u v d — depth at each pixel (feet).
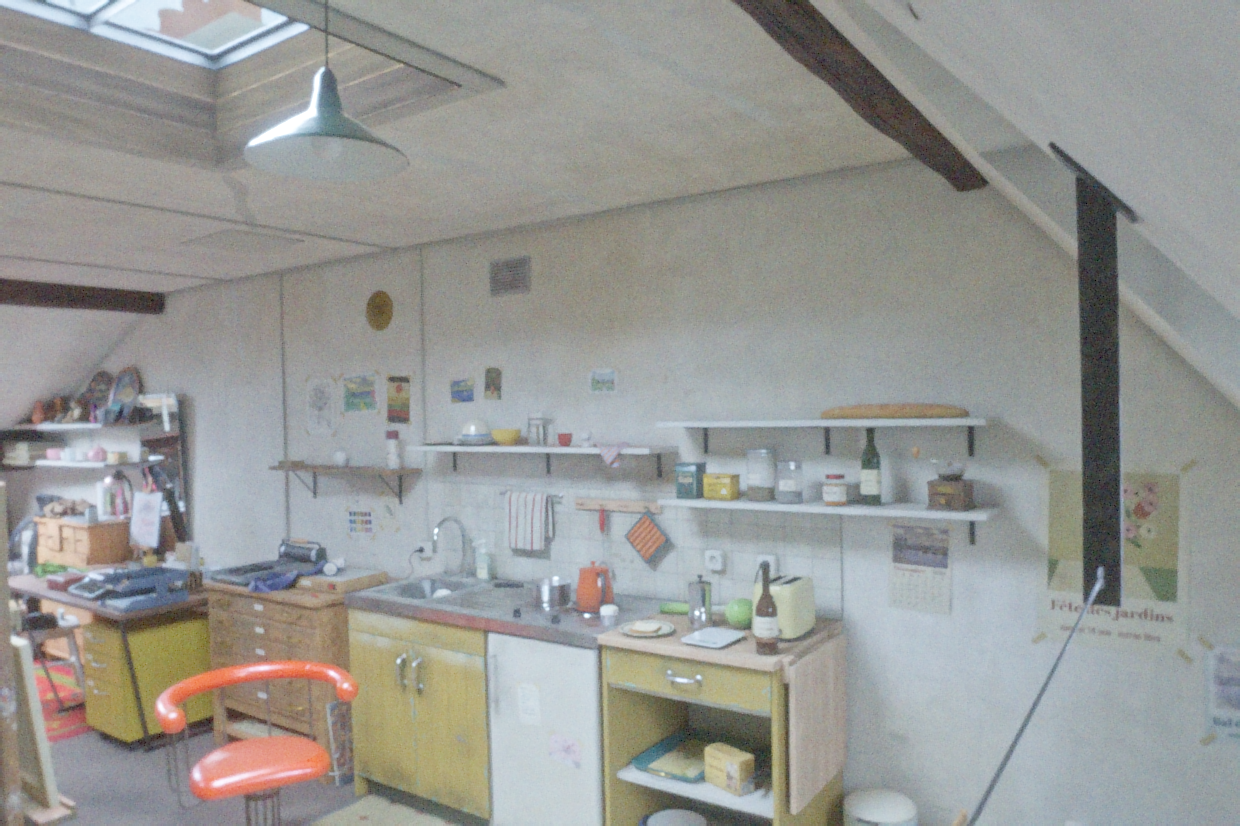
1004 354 9.073
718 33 6.230
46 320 17.673
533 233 12.631
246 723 14.058
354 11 5.723
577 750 9.961
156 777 12.927
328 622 12.778
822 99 7.643
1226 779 7.989
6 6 7.332
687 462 10.742
